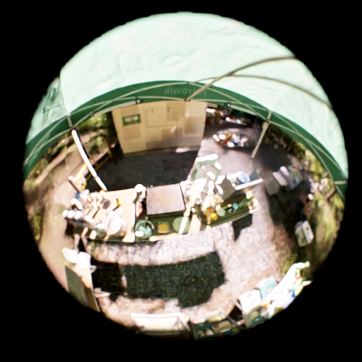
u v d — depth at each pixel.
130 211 1.108
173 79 0.630
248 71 0.341
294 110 0.444
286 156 4.944
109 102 0.555
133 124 2.435
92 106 0.531
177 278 1.014
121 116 2.133
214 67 0.409
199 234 1.614
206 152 3.645
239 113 9.927
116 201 1.129
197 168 0.929
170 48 0.215
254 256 1.183
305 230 0.872
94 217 0.929
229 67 0.367
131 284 0.788
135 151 3.135
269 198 2.190
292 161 4.558
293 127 0.667
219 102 0.900
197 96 0.821
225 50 0.196
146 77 0.516
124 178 2.487
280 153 5.034
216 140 4.548
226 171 2.903
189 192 1.294
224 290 0.792
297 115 0.451
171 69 0.456
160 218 1.092
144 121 2.476
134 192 1.324
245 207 1.225
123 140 2.702
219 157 3.455
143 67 0.363
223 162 3.239
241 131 6.812
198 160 0.945
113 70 0.265
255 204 1.255
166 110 2.425
